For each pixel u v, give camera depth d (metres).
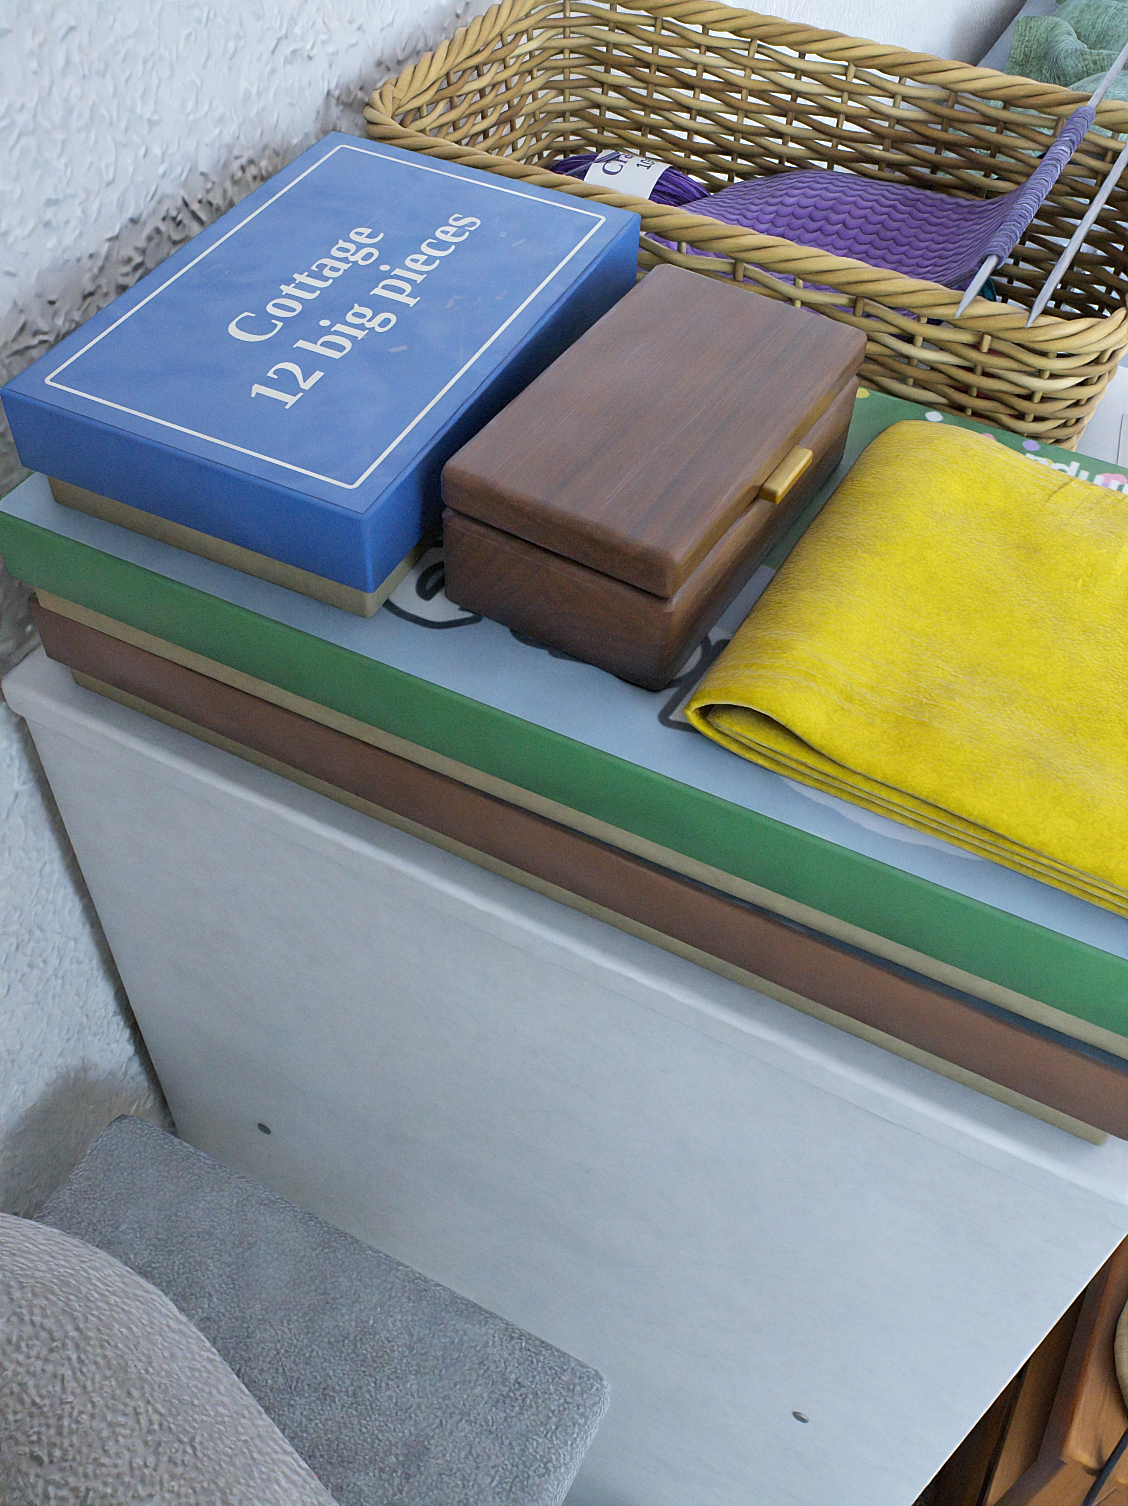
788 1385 0.633
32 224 0.483
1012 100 0.606
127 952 0.660
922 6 1.383
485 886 0.473
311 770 0.478
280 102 0.575
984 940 0.375
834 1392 0.614
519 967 0.497
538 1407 0.579
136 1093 0.783
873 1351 0.568
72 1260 0.303
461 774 0.442
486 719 0.409
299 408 0.423
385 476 0.404
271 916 0.562
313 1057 0.638
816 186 0.628
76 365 0.433
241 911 0.572
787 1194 0.515
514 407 0.416
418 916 0.506
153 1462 0.268
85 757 0.546
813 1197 0.507
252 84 0.556
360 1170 0.707
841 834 0.382
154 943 0.637
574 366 0.430
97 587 0.456
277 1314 0.600
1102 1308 0.779
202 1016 0.669
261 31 0.549
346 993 0.577
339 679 0.429
